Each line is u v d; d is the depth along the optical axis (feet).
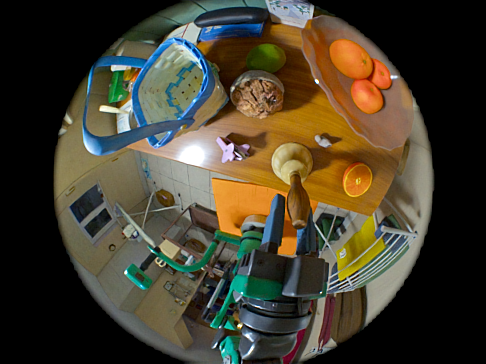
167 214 7.823
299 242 0.352
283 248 1.734
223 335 0.204
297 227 0.314
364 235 0.926
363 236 0.952
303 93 0.523
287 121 0.636
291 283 0.173
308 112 0.568
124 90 0.717
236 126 0.745
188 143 0.917
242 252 1.152
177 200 6.389
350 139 0.535
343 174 0.648
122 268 3.573
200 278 6.436
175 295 4.667
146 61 0.299
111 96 0.621
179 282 5.705
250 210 1.545
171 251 3.584
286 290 0.171
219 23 0.271
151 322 1.978
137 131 0.225
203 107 0.455
